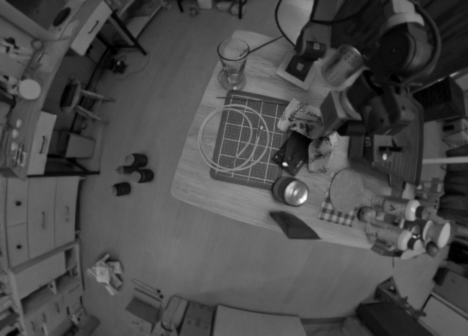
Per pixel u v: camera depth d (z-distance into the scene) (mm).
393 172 342
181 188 463
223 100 473
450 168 450
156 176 1183
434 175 1176
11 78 351
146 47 1232
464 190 348
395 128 148
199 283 1147
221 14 1245
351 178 453
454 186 402
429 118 1079
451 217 375
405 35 84
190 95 1207
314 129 412
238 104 469
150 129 1198
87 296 1122
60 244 844
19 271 449
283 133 466
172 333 786
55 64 469
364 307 1038
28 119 458
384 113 148
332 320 1113
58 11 472
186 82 1212
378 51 129
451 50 473
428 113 1033
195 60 1221
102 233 1162
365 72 171
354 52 361
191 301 1136
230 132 466
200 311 1046
